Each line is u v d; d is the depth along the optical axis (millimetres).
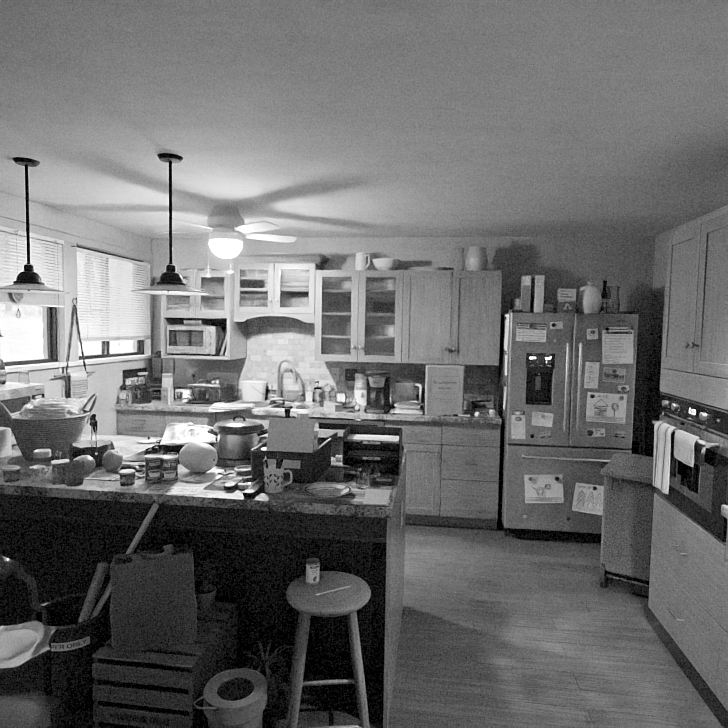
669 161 2660
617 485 3368
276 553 2558
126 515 2331
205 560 2607
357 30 1536
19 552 2740
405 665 2658
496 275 4562
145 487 2362
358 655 2022
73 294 4186
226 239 3795
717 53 1628
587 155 2590
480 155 2617
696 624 2498
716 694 2314
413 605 3236
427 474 4481
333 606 1979
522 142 2427
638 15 1440
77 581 2706
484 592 3411
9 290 2937
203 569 2439
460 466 4434
